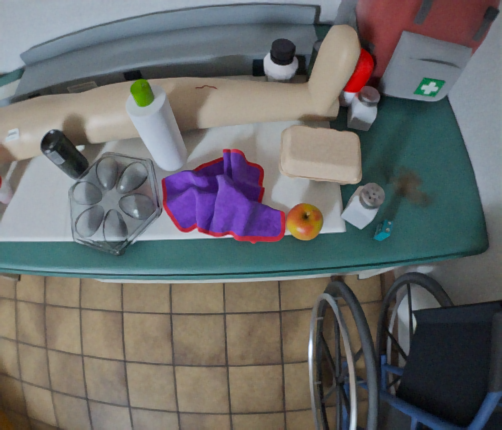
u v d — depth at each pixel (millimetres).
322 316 1014
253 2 668
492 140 521
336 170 517
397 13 412
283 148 546
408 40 439
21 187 574
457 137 619
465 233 549
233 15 667
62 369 1036
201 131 608
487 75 489
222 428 992
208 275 530
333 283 839
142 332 1105
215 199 539
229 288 1164
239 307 1143
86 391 1015
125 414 993
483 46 471
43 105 497
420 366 498
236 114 552
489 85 491
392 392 945
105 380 1036
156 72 612
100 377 1038
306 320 1128
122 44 681
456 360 392
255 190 551
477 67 517
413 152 602
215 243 543
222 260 535
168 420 996
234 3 668
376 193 468
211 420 1002
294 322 1126
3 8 473
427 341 513
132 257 534
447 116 636
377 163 592
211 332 1113
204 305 1143
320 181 565
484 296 560
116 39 689
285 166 532
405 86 528
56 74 660
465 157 603
